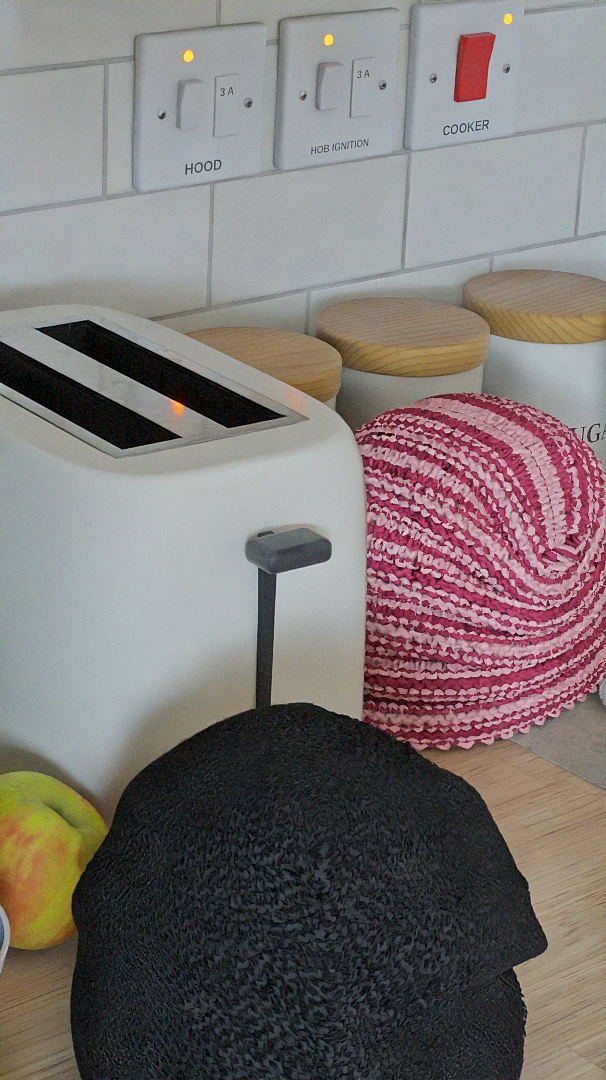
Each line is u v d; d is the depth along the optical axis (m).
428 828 0.951
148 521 1.083
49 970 1.075
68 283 1.412
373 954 0.904
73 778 1.130
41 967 1.077
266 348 1.418
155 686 1.106
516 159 1.605
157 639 1.099
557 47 1.597
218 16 1.420
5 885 1.057
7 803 1.068
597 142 1.648
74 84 1.372
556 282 1.566
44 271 1.399
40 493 1.105
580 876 1.170
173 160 1.419
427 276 1.588
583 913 1.139
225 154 1.441
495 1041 0.936
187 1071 0.895
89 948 0.958
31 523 1.112
